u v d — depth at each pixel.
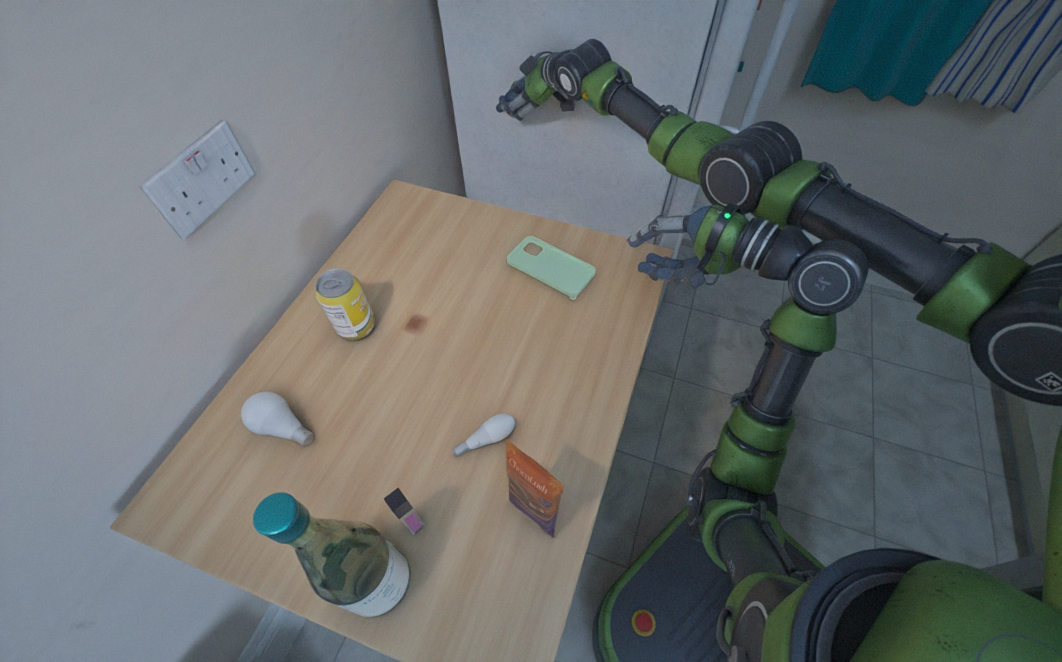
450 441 0.726
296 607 0.606
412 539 0.650
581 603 1.277
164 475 0.697
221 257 0.737
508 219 0.989
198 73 0.627
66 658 0.683
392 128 1.049
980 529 1.382
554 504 0.543
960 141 1.429
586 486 0.690
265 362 0.801
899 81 1.316
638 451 1.506
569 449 0.720
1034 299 0.469
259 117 0.731
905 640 0.227
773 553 0.507
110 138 0.554
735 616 0.410
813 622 0.269
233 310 0.786
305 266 0.915
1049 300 0.459
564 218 1.300
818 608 0.273
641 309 0.863
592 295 0.880
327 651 1.217
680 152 0.727
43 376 0.558
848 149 1.551
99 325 0.600
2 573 0.576
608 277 0.904
